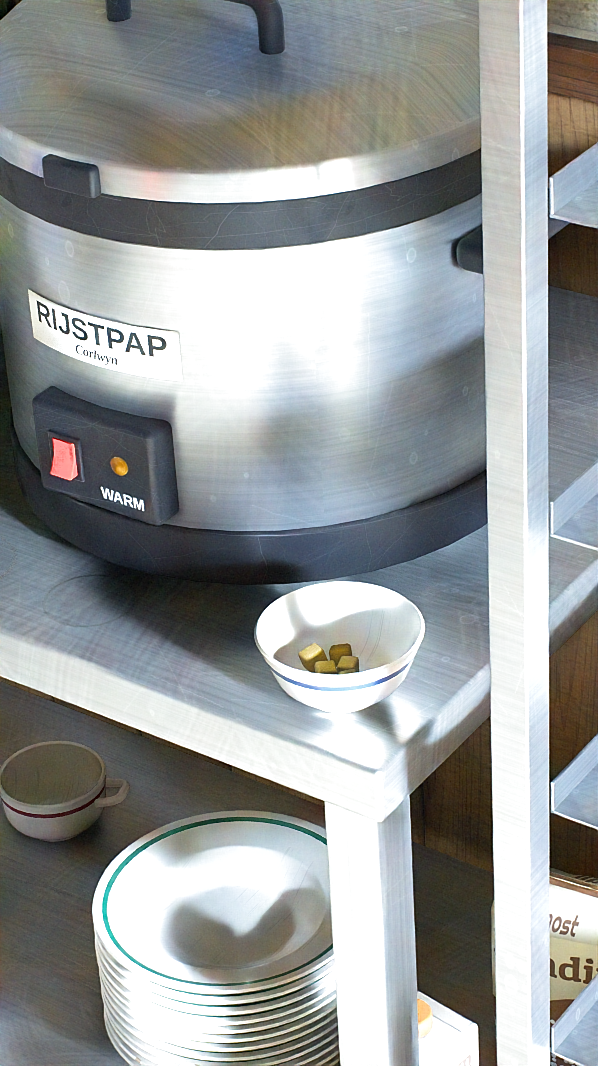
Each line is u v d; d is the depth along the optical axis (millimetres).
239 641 1644
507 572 1395
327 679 1526
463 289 1623
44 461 1683
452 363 1643
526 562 1384
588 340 1962
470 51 1593
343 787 1545
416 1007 1711
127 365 1616
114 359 1619
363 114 1538
